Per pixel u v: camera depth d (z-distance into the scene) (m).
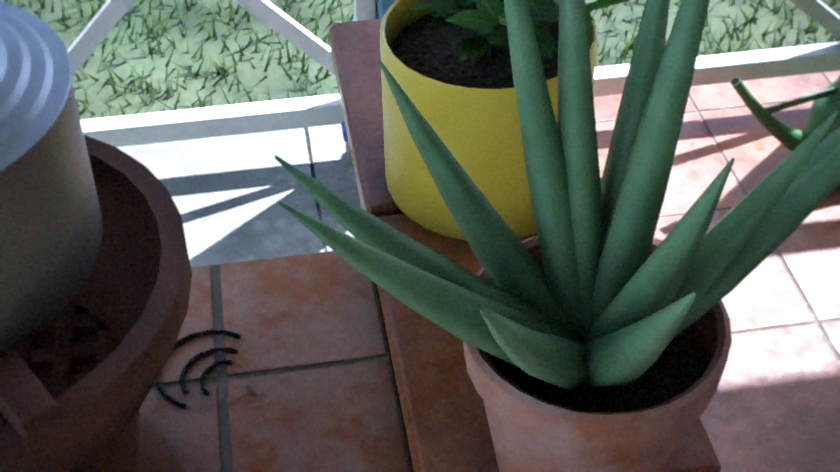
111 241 0.879
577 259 0.639
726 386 2.091
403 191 0.889
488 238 0.631
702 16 0.572
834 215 2.423
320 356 1.070
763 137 2.617
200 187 2.507
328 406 1.027
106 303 0.890
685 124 2.654
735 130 2.636
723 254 0.561
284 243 2.376
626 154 0.633
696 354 0.659
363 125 0.990
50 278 0.700
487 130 0.813
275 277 1.146
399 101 0.604
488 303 0.593
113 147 0.869
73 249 0.715
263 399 1.034
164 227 0.803
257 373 1.052
